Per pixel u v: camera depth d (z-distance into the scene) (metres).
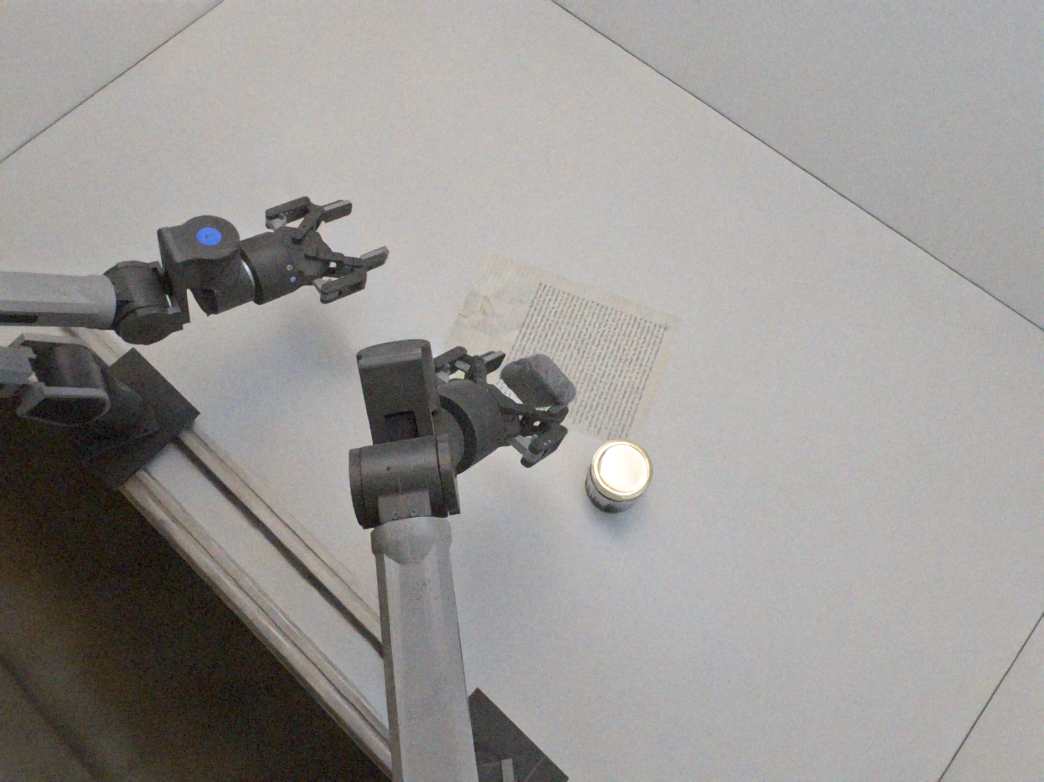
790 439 0.995
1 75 1.069
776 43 1.017
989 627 0.911
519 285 1.075
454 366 0.753
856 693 0.884
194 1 1.227
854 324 1.055
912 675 0.891
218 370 1.029
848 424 1.002
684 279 1.080
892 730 0.870
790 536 0.949
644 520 0.956
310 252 0.875
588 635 0.907
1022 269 1.004
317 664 0.867
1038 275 0.993
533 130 1.173
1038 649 0.872
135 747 1.560
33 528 1.721
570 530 0.952
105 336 1.014
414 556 0.491
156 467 0.980
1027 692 0.831
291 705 1.589
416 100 1.193
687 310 1.062
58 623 1.647
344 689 0.857
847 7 0.909
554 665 0.895
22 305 0.689
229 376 1.026
